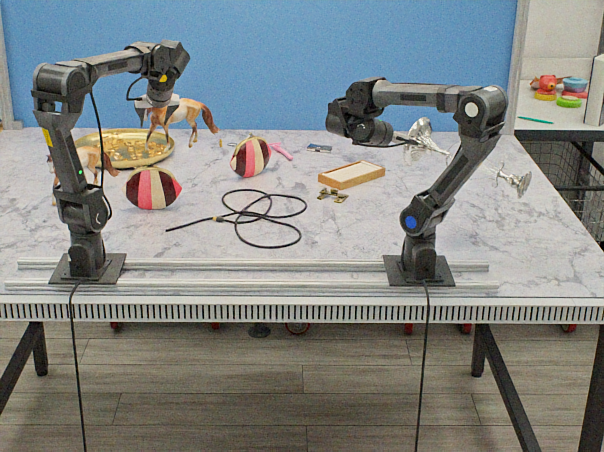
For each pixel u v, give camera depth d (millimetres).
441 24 2664
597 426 1952
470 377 3137
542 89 3360
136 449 2739
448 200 1743
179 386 3055
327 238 2044
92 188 1763
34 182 2338
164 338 3344
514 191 2338
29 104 2741
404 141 1870
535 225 2134
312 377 3120
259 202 2237
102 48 2674
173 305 1759
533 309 1780
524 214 2195
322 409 2947
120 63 1751
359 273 1883
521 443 2494
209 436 2804
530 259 1960
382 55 2700
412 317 1781
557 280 1869
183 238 2030
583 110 3242
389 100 1737
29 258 1877
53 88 1616
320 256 1956
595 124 3068
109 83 2719
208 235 2048
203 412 2920
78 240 1766
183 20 2644
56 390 3021
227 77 2718
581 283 1858
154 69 1846
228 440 2787
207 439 2790
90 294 1779
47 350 3252
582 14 3568
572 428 2875
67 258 1866
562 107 3274
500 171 1925
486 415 2932
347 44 2684
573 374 3166
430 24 2663
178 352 3255
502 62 2716
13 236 2024
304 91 2742
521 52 2674
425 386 3081
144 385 3057
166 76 1916
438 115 2782
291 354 3256
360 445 2776
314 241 2028
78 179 1709
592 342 3371
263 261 1882
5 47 2667
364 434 2827
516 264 1936
